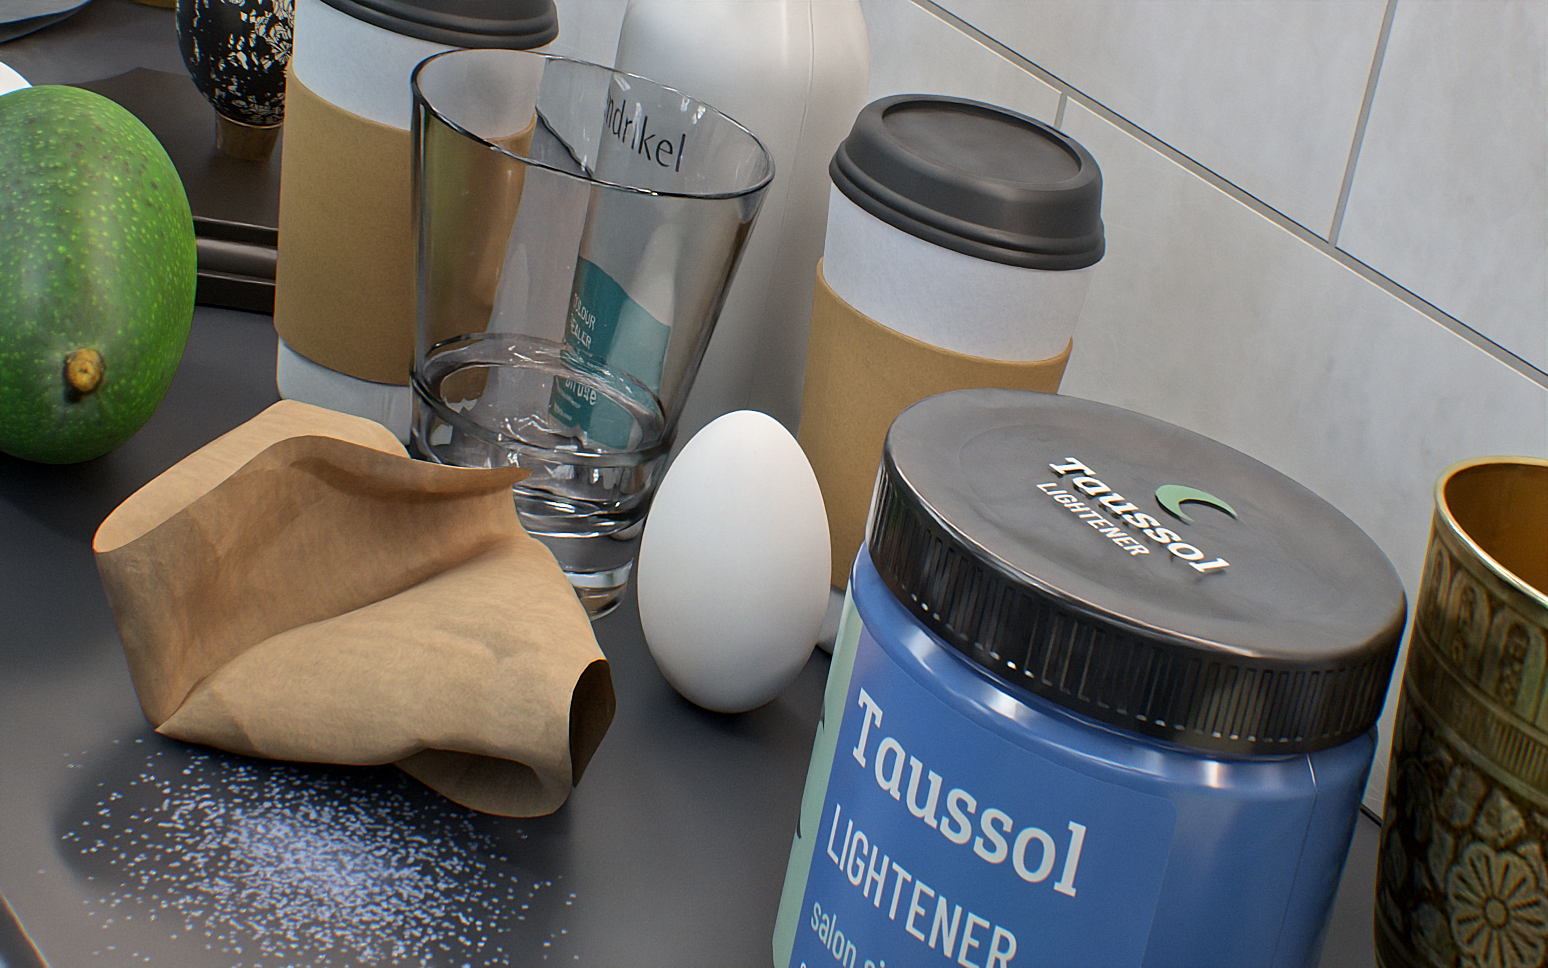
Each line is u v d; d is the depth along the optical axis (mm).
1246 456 563
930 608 497
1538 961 502
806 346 727
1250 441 710
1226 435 716
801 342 723
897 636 505
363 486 586
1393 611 511
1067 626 481
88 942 504
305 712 558
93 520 647
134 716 576
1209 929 493
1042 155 673
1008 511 509
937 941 499
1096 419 561
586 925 551
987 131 680
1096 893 488
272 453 571
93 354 618
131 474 672
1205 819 486
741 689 627
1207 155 721
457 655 549
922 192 642
